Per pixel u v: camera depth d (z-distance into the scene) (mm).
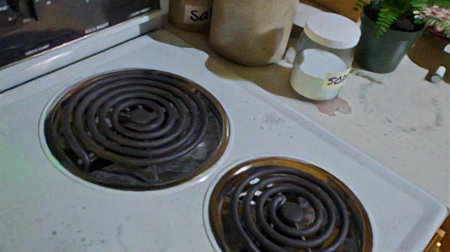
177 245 517
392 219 586
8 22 600
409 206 606
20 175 558
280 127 685
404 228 578
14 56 625
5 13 592
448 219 630
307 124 694
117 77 698
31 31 628
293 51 851
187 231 532
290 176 597
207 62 777
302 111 727
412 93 804
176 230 531
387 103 773
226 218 563
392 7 741
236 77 753
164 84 699
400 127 732
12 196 535
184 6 816
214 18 783
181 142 616
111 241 510
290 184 625
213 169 604
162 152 600
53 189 550
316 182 599
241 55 780
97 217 530
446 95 814
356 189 615
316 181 599
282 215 554
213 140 656
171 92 694
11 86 663
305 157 646
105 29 718
